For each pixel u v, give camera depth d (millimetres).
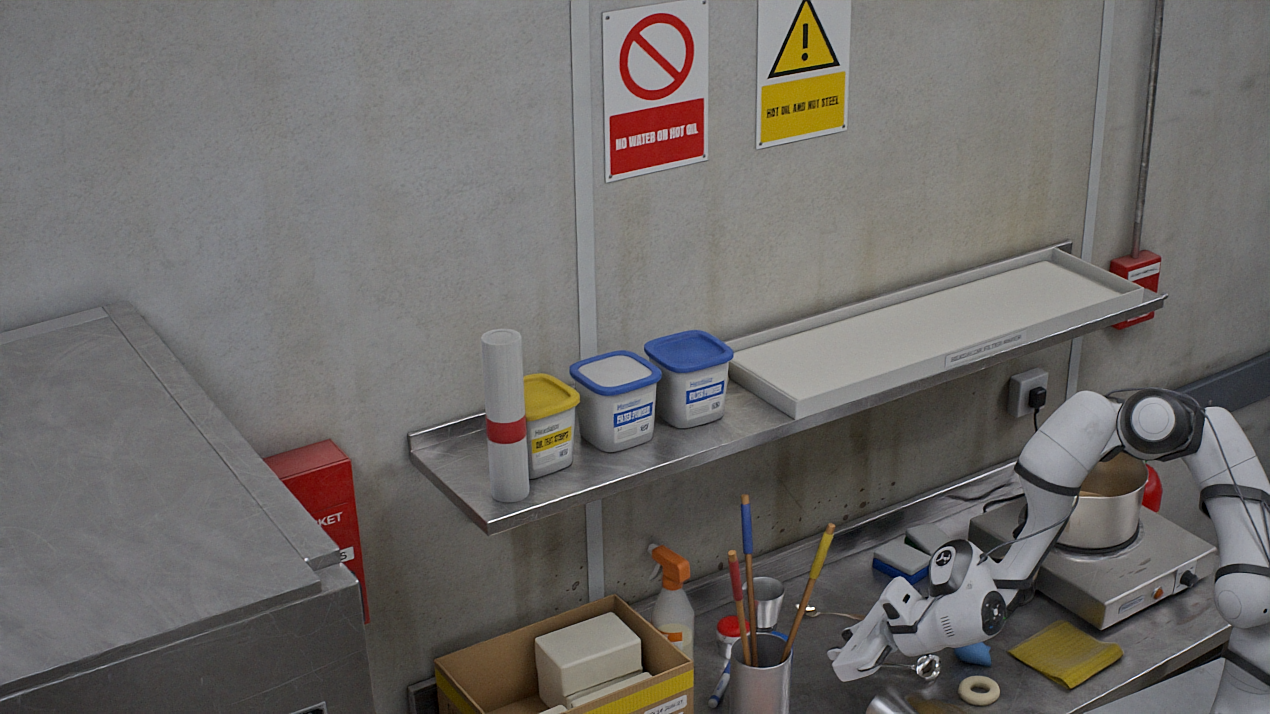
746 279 2812
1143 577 2997
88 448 1764
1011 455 3433
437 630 2726
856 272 2957
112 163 2088
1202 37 3273
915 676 2860
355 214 2334
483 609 2766
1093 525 3037
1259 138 3526
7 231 2036
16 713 1388
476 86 2364
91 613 1472
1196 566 3063
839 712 2772
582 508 2804
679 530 2957
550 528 2781
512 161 2452
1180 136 3353
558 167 2503
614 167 2560
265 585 1519
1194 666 4272
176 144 2131
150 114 2092
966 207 3056
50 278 2098
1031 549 2620
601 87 2489
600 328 2674
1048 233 3223
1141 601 2988
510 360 2295
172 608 1482
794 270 2868
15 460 1739
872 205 2914
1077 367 3445
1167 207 3419
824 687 2836
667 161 2614
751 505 3038
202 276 2232
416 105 2320
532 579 2803
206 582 1522
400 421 2521
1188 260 3538
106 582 1520
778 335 2875
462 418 2577
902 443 3214
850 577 3151
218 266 2240
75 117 2032
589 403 2517
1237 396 3830
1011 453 3430
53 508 1645
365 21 2220
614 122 2526
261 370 2345
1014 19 2936
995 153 3045
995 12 2902
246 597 1500
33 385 1910
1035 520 2623
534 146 2463
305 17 2166
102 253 2130
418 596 2675
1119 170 3277
